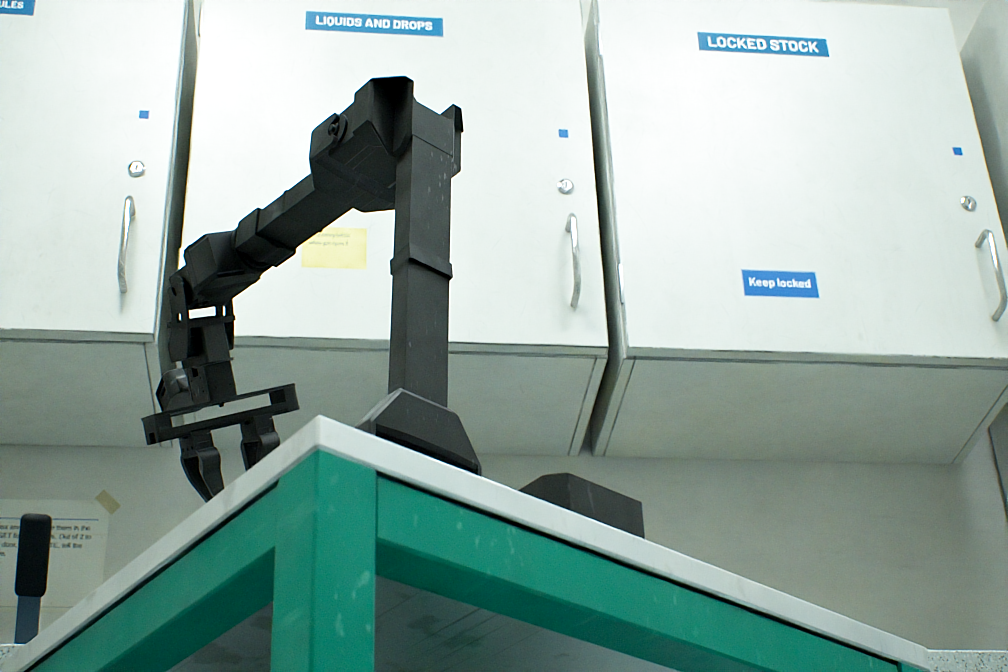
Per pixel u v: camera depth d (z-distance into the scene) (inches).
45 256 73.26
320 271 74.60
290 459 27.19
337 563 25.78
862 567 81.72
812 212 79.92
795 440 82.57
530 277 75.82
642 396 78.09
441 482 28.24
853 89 84.67
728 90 83.59
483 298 74.87
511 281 75.57
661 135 81.43
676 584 32.02
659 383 77.09
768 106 83.33
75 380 74.75
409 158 44.96
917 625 80.36
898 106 84.40
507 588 28.61
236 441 80.34
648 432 81.22
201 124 78.34
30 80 78.54
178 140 79.85
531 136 80.39
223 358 55.97
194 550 29.39
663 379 76.79
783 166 81.29
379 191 49.01
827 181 81.10
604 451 82.92
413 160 44.86
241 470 80.51
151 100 78.76
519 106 81.34
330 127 46.95
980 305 78.07
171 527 78.43
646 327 75.08
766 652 32.91
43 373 74.11
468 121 80.42
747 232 78.77
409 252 43.20
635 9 85.89
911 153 82.77
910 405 79.90
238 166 77.25
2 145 76.27
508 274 75.76
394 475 27.57
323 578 25.44
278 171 77.38
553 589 29.20
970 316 77.65
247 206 76.07
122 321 71.92
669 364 75.62
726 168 80.78
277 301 73.45
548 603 29.26
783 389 78.05
